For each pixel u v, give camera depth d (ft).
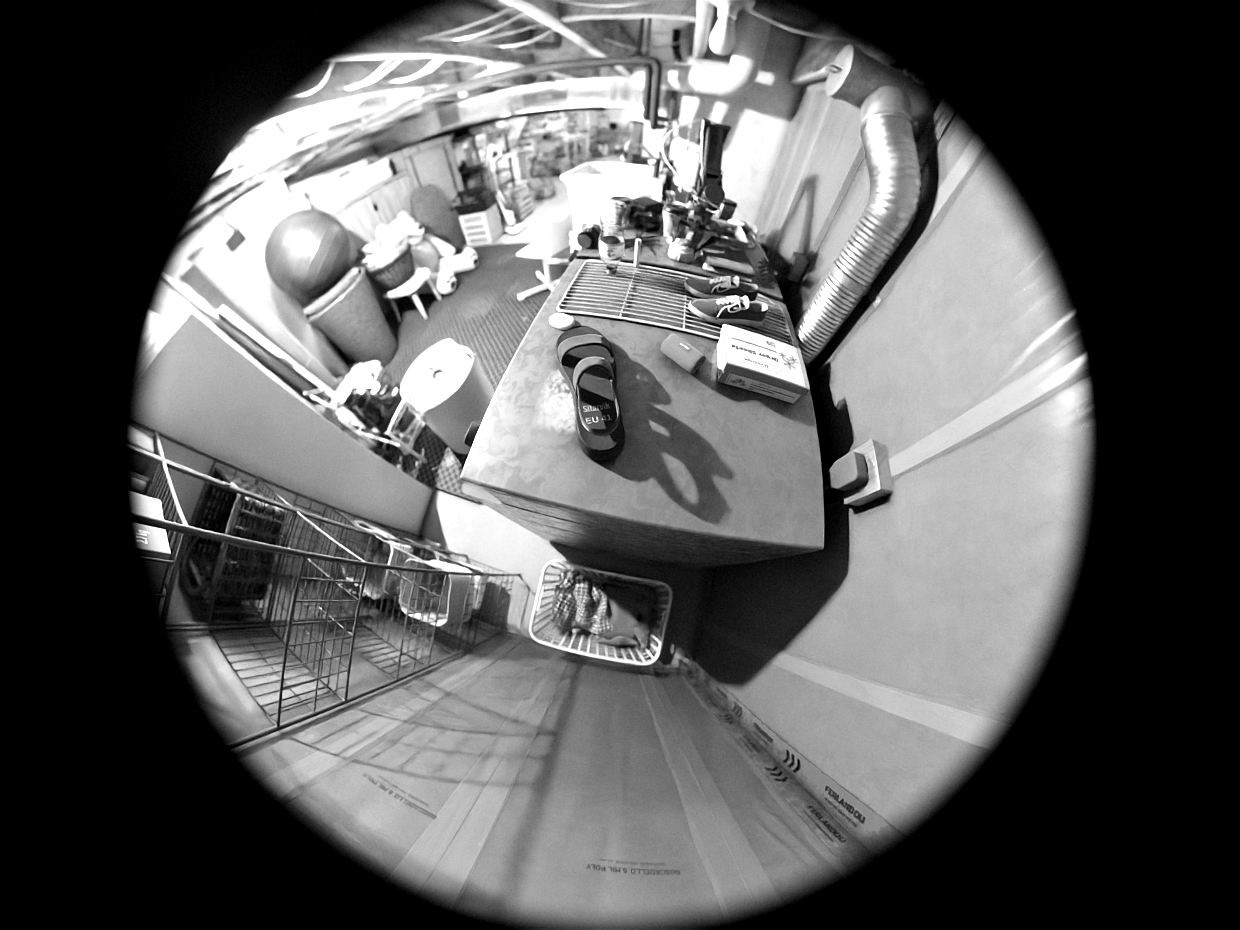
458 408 3.715
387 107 1.639
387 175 4.174
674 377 1.669
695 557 2.283
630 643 3.383
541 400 1.584
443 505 4.506
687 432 1.518
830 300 1.507
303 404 1.757
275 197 1.777
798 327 1.970
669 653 3.632
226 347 0.814
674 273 2.133
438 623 2.239
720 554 1.860
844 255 1.209
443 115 3.401
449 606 2.281
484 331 6.158
